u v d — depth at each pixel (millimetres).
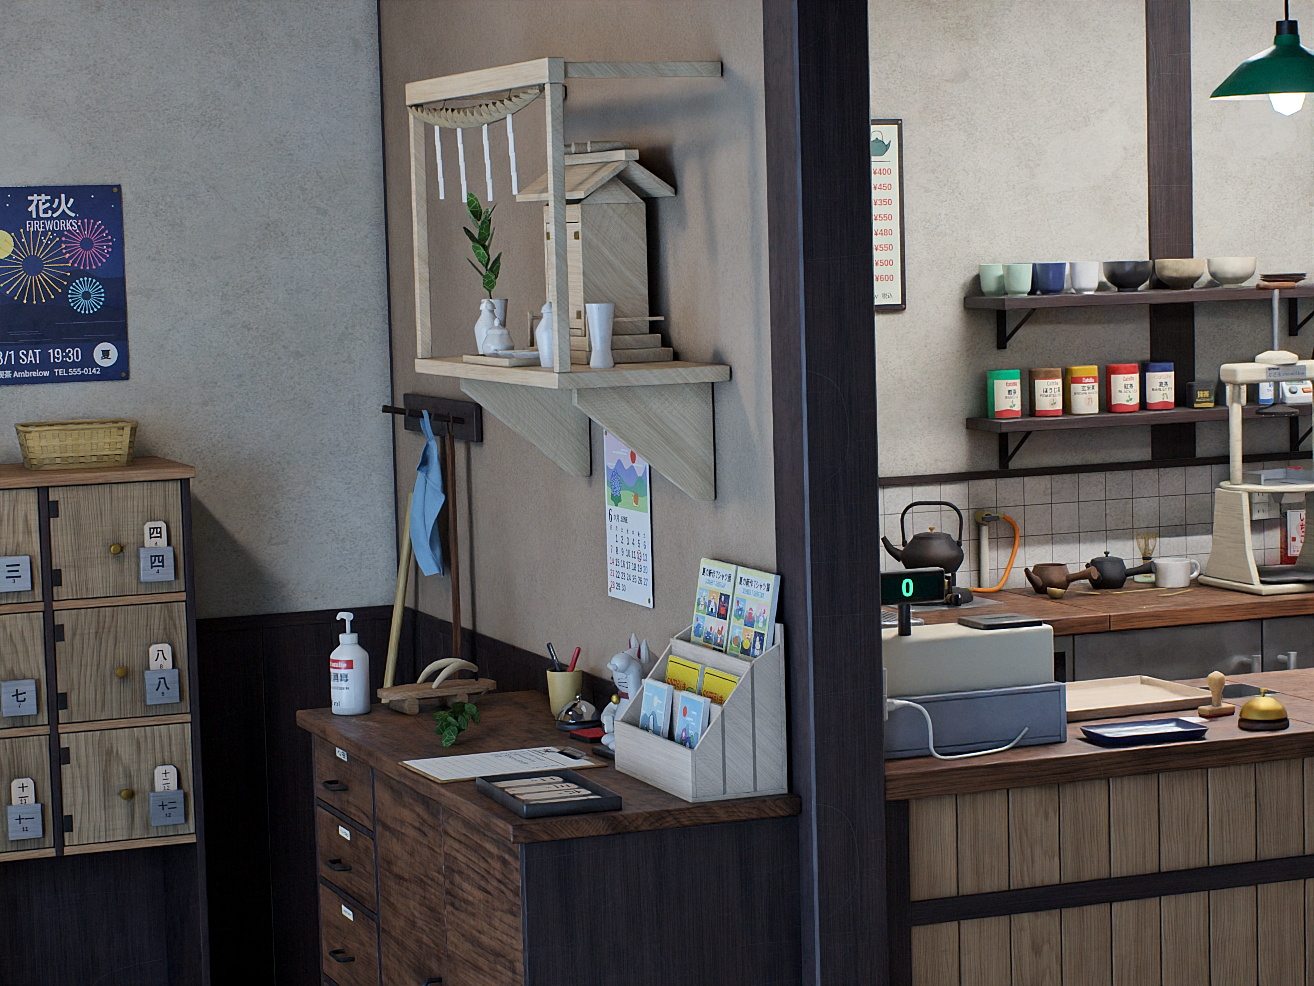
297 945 6825
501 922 4786
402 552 6668
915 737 4954
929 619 6880
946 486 7325
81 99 6520
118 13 6535
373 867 5465
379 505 6825
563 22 5642
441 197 5372
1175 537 7567
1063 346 7427
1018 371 7255
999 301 7144
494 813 4736
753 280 4884
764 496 4893
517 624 6096
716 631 5007
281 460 6736
